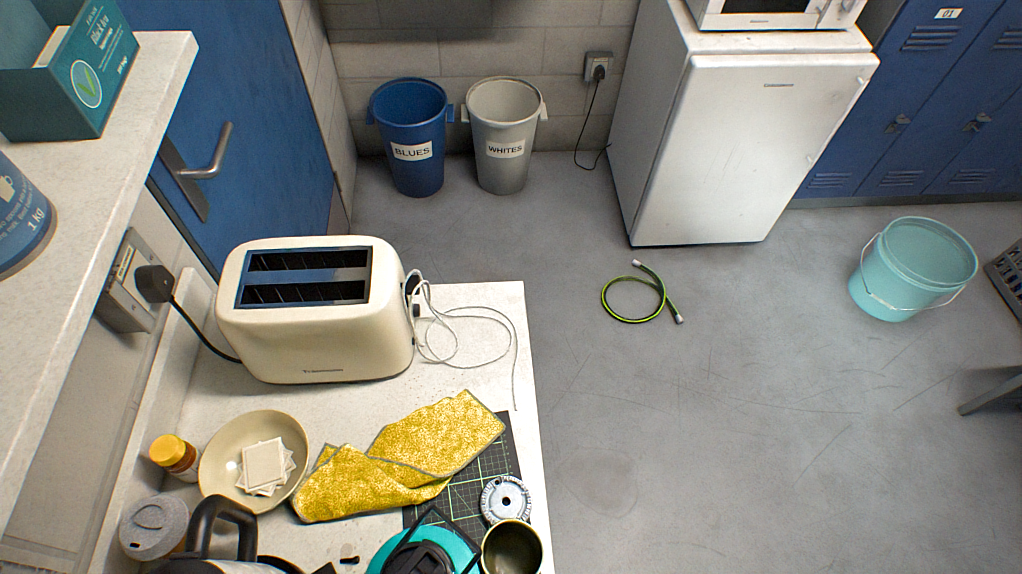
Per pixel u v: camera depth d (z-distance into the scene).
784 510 1.685
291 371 0.846
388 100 2.156
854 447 1.803
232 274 0.783
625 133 2.190
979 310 2.122
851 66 1.557
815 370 1.955
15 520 0.571
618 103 2.270
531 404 0.892
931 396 1.914
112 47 0.510
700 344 1.998
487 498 0.796
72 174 0.459
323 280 0.781
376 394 0.892
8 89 0.437
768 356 1.980
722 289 2.137
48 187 0.451
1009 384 1.699
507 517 0.778
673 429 1.816
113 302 0.686
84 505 0.671
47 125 0.467
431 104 2.195
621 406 1.855
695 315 2.066
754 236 2.188
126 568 0.714
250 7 1.278
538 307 2.063
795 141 1.780
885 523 1.673
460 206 2.331
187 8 0.982
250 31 1.272
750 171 1.879
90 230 0.427
